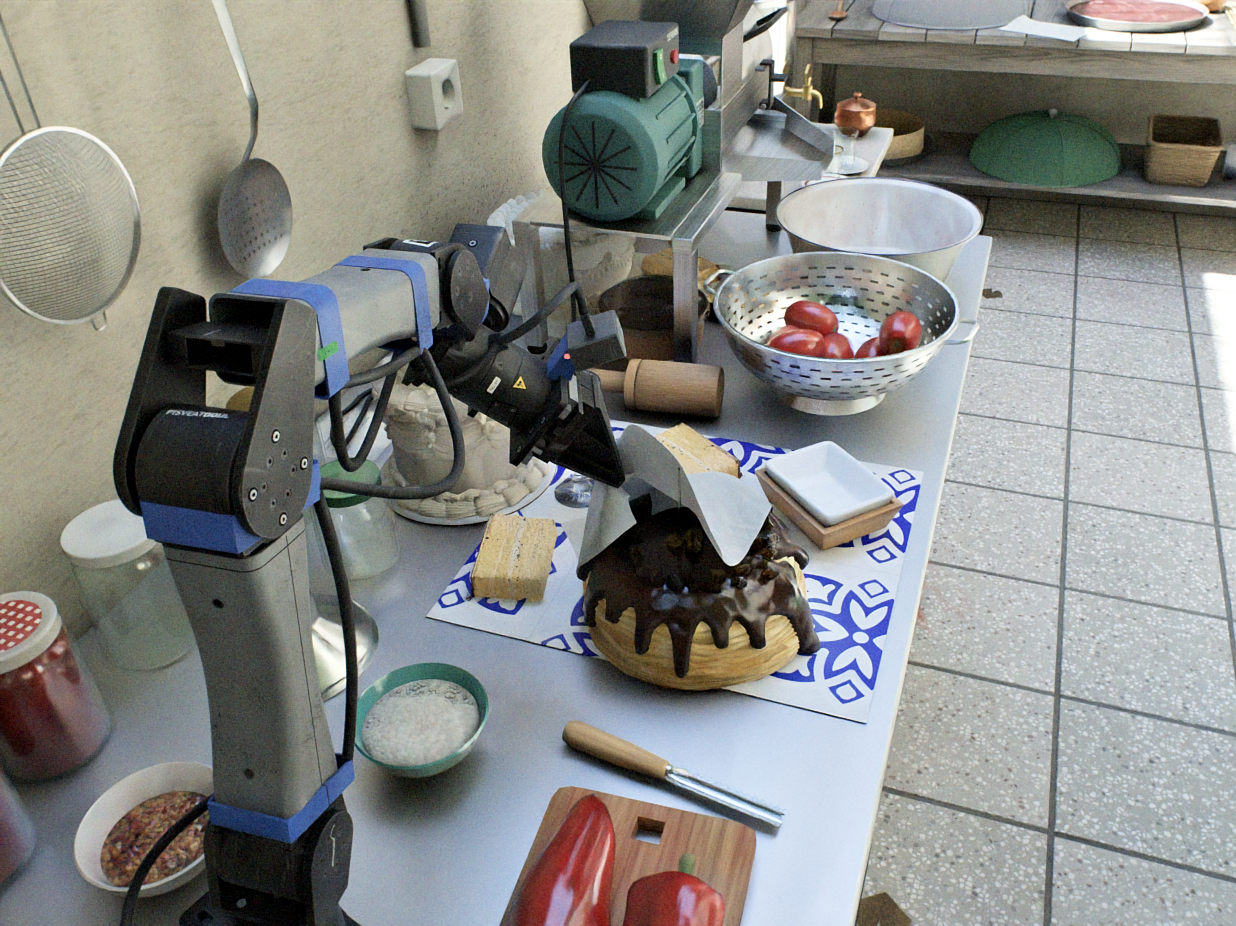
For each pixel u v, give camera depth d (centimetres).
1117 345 289.6
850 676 92.8
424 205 150.5
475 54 156.9
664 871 76.2
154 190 102.8
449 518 113.0
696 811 82.1
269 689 60.7
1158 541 222.0
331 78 125.7
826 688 91.7
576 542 109.3
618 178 124.1
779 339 125.2
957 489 239.5
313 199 126.4
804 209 161.4
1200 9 306.7
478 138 162.1
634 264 158.6
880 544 107.2
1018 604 208.3
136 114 99.1
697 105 137.1
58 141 85.8
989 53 307.5
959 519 230.7
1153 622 202.7
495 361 82.3
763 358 120.4
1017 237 350.7
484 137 163.9
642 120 121.1
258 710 61.6
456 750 83.5
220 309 59.6
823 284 139.5
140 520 93.5
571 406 83.1
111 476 103.7
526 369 83.7
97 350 99.5
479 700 87.4
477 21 155.9
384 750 83.6
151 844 78.1
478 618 100.8
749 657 90.9
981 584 213.4
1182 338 291.1
